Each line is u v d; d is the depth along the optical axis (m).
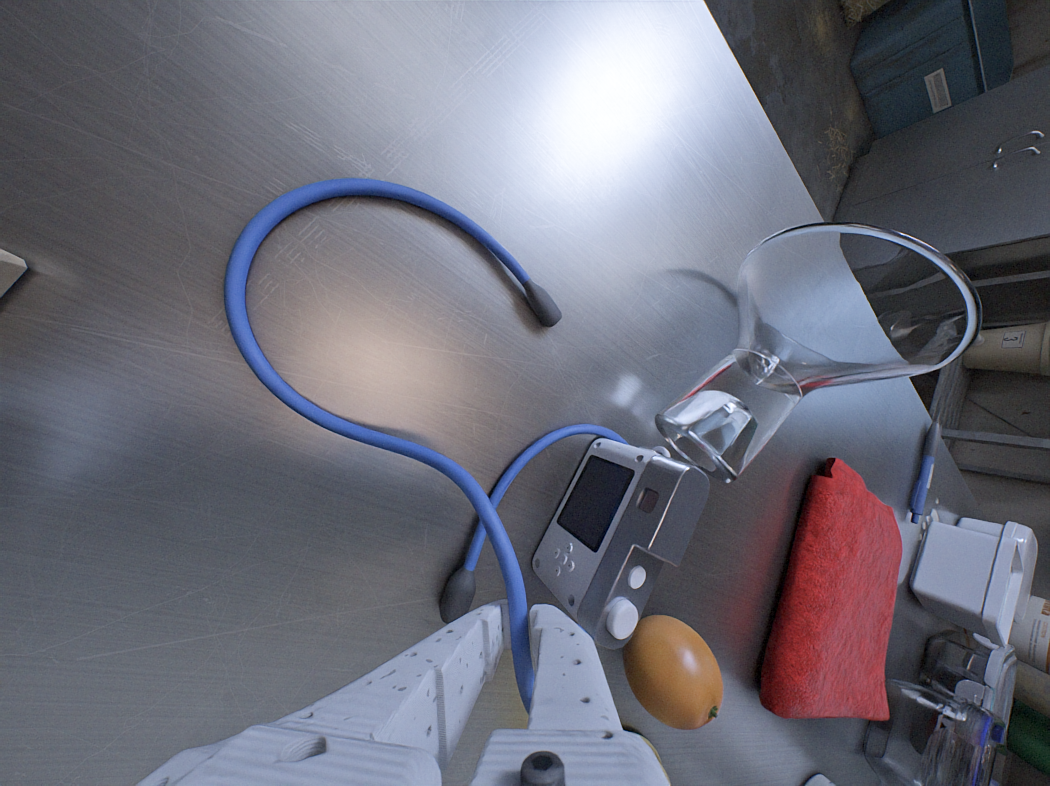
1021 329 1.436
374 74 0.120
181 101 0.098
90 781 0.099
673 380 0.206
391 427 0.131
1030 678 0.947
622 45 0.169
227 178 0.103
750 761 0.287
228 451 0.108
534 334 0.158
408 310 0.131
